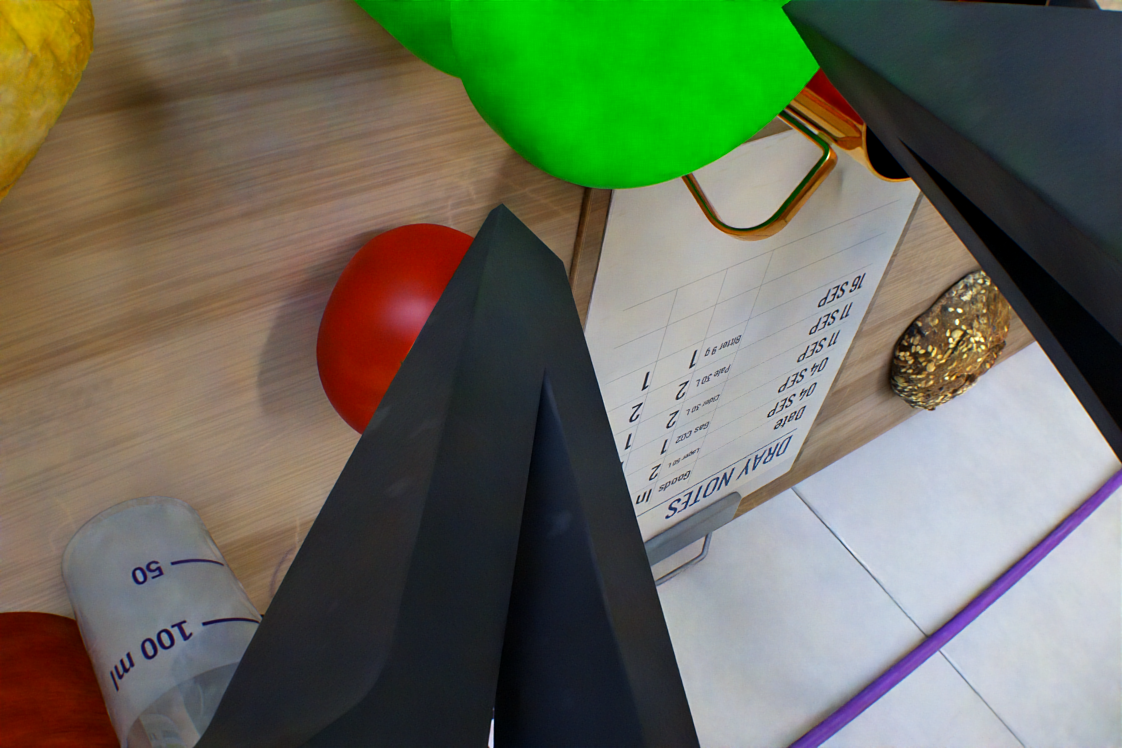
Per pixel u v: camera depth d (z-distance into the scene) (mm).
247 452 312
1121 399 62
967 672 604
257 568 362
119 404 263
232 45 209
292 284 274
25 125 161
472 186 290
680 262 379
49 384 242
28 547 277
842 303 501
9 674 272
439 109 261
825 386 570
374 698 54
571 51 125
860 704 561
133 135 209
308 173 250
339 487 77
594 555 82
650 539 569
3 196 172
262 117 228
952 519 695
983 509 707
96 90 195
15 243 207
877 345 592
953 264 578
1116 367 63
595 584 82
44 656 286
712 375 466
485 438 76
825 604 626
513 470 78
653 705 79
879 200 445
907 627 623
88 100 195
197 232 240
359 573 66
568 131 137
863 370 607
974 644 621
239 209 244
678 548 589
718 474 563
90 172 208
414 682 58
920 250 530
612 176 150
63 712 275
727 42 141
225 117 222
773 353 491
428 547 65
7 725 259
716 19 137
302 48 221
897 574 652
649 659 82
